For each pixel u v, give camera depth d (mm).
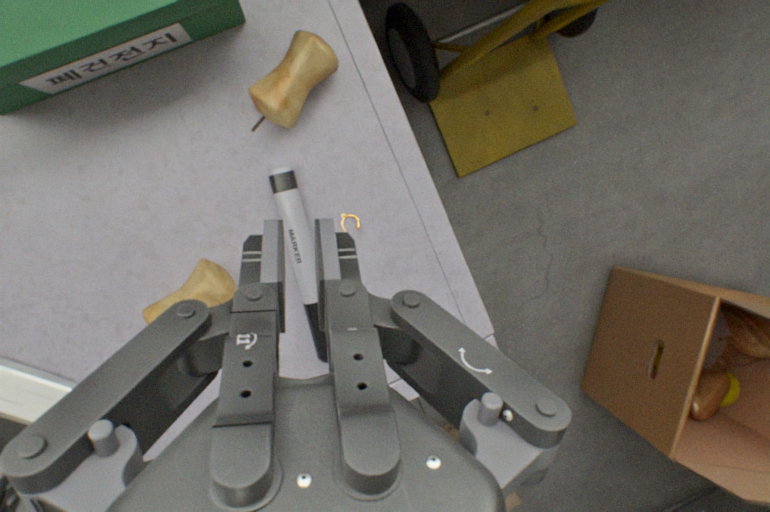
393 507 109
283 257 183
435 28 1186
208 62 342
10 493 325
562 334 1344
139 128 342
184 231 356
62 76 302
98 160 342
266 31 344
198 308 151
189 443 118
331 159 362
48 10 246
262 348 134
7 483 317
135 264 355
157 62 338
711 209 1349
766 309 972
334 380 136
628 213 1319
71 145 338
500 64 1210
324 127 359
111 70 326
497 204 1268
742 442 1215
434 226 380
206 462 115
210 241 359
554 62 1226
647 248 1341
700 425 1273
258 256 179
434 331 149
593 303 1343
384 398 124
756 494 910
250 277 170
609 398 1249
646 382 1139
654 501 1459
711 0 1266
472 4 1189
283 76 322
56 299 351
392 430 114
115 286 355
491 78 1212
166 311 149
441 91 1200
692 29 1270
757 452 1171
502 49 1206
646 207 1323
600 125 1274
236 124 350
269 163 357
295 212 349
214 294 334
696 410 1277
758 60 1306
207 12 296
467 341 147
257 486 105
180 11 266
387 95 361
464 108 1213
